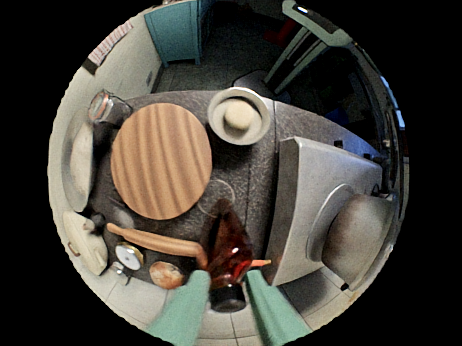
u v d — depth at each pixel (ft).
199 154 0.709
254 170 0.894
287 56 1.530
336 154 0.632
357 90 1.739
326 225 0.644
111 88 1.247
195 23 1.386
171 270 0.763
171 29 1.423
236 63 3.453
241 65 3.479
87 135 0.620
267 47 3.563
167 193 0.694
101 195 0.734
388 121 0.224
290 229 0.612
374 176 0.775
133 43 1.043
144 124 0.654
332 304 0.326
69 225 0.310
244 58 3.476
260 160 0.896
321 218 0.629
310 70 3.658
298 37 0.954
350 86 2.503
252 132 0.782
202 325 0.431
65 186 0.464
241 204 0.893
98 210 0.726
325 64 2.656
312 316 0.316
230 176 0.875
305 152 0.594
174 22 1.176
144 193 0.674
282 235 0.678
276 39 3.559
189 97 0.812
